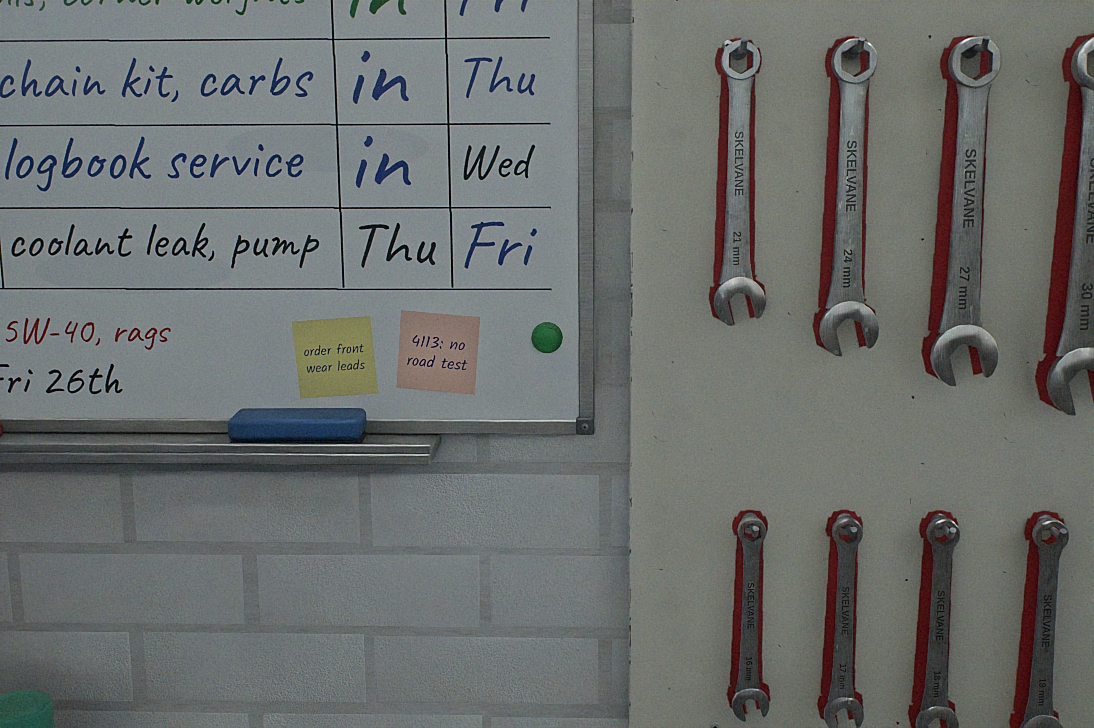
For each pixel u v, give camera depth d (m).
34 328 1.296
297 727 1.382
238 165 1.257
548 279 1.267
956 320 1.213
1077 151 1.207
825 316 1.217
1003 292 1.235
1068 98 1.198
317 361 1.290
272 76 1.240
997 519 1.277
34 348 1.300
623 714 1.366
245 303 1.283
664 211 1.233
